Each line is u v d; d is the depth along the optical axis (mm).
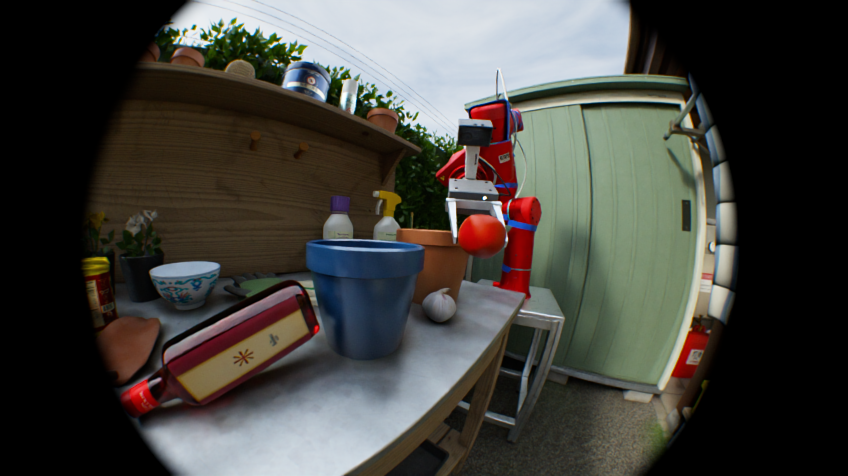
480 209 342
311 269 158
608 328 719
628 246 667
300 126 438
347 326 161
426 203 1183
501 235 215
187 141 239
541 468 385
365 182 628
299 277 442
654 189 536
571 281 874
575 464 339
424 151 1122
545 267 981
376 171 657
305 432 83
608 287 740
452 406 221
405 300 180
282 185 434
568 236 888
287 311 126
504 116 375
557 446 462
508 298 380
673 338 416
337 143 532
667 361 413
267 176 401
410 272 168
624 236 683
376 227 562
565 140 851
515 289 702
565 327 879
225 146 311
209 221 311
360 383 139
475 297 385
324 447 75
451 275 319
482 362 202
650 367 486
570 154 843
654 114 443
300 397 111
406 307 187
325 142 503
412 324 258
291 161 441
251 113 334
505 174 457
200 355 71
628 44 469
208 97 226
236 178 346
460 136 331
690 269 387
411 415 110
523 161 1044
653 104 428
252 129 349
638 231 624
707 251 465
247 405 87
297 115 383
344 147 552
